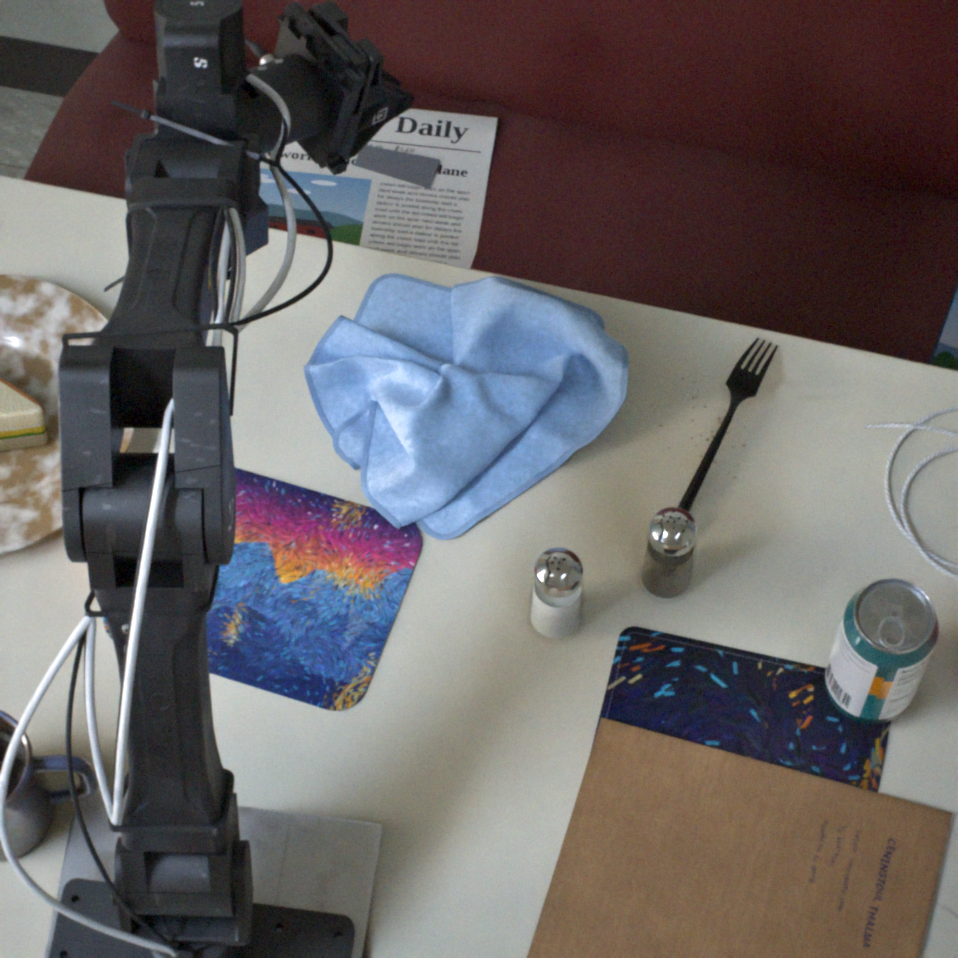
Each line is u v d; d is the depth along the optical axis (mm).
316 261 1767
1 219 1789
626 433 1690
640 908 1505
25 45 2707
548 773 1559
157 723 1305
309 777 1557
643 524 1653
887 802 1541
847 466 1676
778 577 1632
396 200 2187
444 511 1657
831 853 1523
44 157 2234
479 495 1663
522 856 1529
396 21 2189
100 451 1222
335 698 1584
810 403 1703
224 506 1235
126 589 1257
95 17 2632
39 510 1640
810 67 2107
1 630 1612
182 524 1232
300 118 1485
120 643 1279
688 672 1594
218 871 1359
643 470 1675
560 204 2189
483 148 2226
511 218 2176
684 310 2117
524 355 1721
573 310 1701
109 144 2221
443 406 1663
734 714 1578
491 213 2180
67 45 2694
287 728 1575
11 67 2754
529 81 2208
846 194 2206
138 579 1224
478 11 2154
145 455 1252
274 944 1479
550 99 2225
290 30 1497
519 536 1648
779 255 2158
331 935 1482
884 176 2198
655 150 2231
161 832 1347
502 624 1614
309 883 1511
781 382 1712
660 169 2215
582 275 2137
